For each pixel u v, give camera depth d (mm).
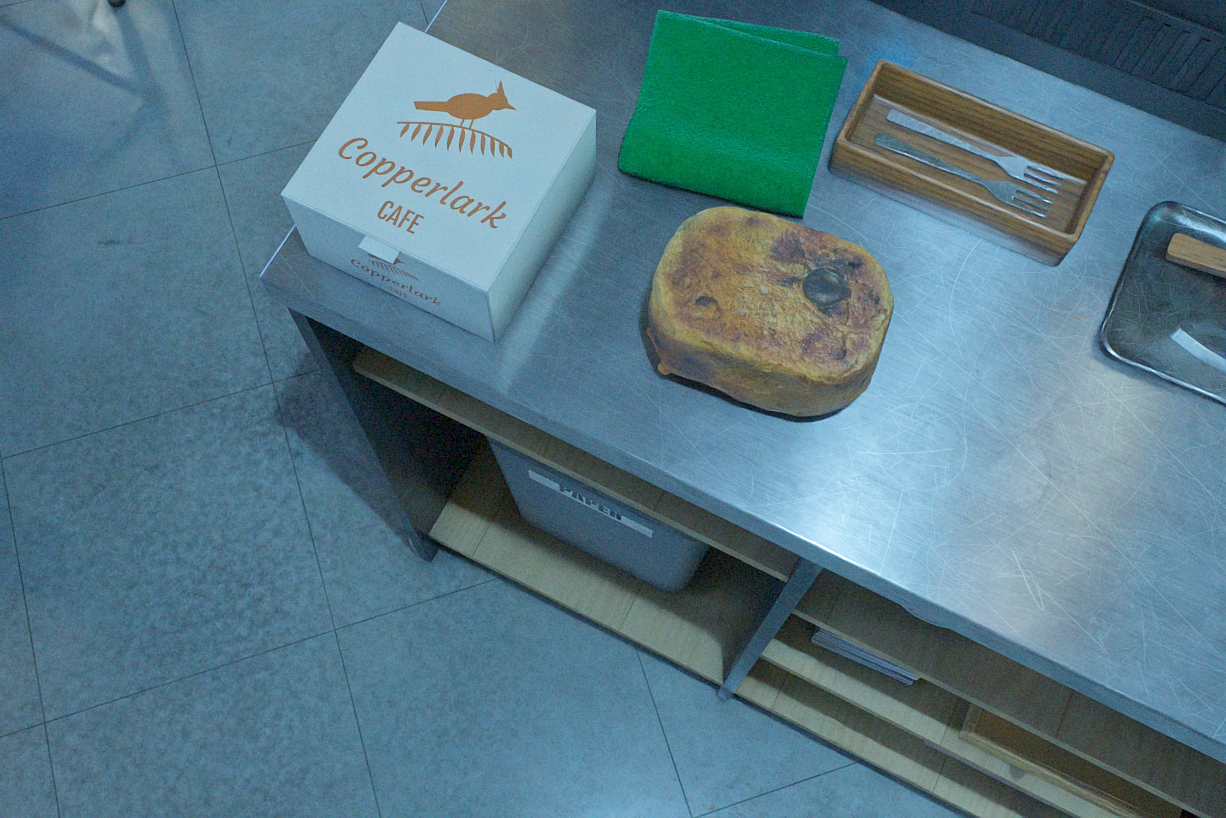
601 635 1801
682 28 1053
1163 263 1005
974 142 1041
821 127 1022
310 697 1765
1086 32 1011
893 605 1204
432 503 1691
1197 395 970
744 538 1131
